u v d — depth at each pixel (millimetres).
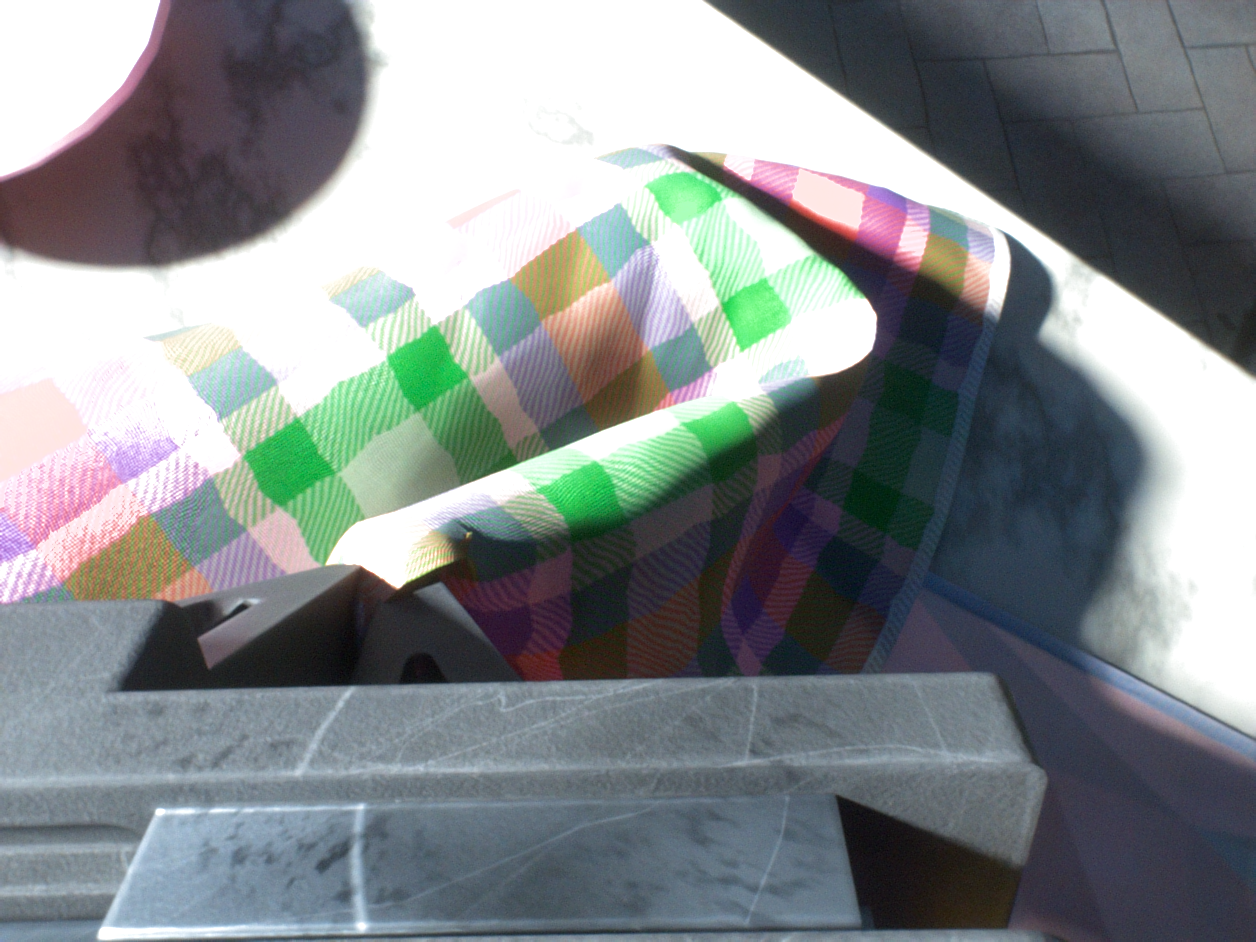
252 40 220
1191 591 210
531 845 57
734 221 178
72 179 202
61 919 67
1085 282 234
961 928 67
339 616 108
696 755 59
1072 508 212
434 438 166
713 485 144
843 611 190
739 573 170
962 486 210
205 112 212
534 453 177
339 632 108
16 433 148
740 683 64
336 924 54
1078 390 223
